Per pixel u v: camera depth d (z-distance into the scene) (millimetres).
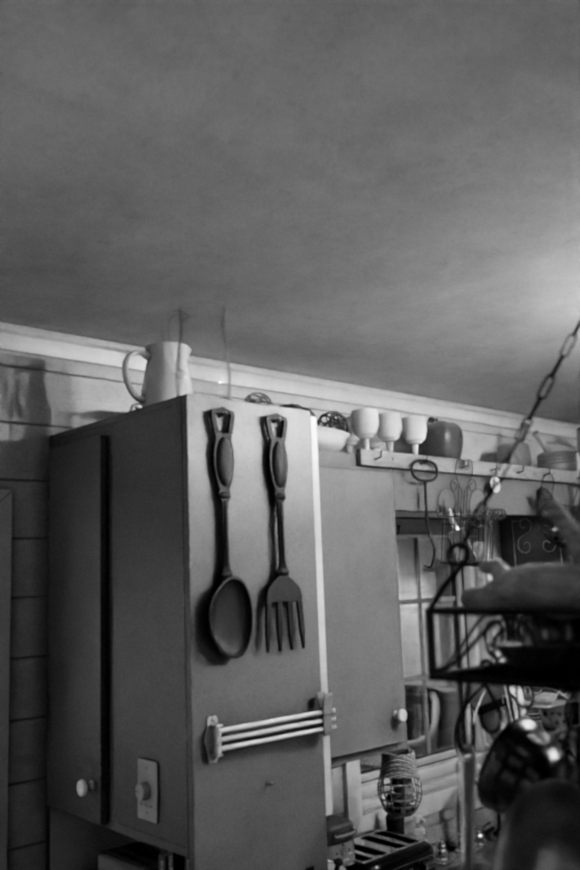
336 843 2129
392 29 1001
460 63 1073
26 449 2077
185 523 1662
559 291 1983
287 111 1169
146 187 1380
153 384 1988
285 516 1828
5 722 1930
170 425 1728
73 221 1499
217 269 1759
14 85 1085
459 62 1071
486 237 1642
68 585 1949
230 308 2018
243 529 1745
